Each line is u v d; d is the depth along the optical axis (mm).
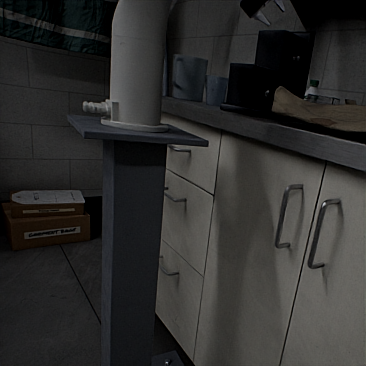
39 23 1594
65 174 2190
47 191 2061
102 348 870
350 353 626
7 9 1534
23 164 2029
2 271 1619
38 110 1978
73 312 1427
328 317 659
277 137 679
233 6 1695
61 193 2067
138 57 602
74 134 2139
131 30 585
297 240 703
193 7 1980
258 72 832
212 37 1859
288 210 716
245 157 812
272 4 1486
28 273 1638
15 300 1438
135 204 692
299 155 678
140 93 625
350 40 1207
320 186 646
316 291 676
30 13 1567
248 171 808
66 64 1980
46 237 1893
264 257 792
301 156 674
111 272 720
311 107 676
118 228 692
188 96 2116
